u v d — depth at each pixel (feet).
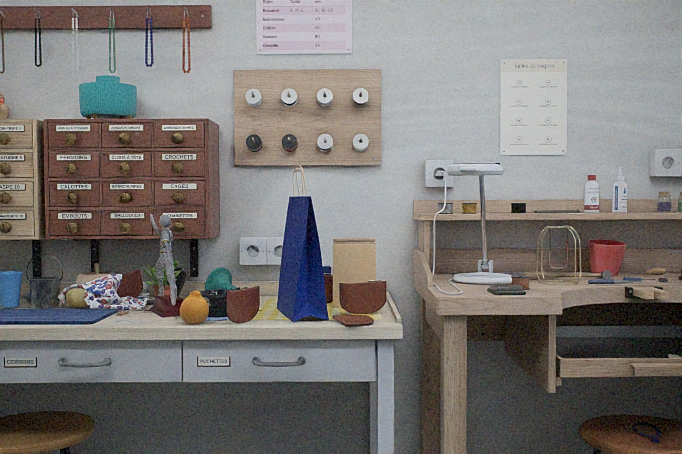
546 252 7.880
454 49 7.875
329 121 7.848
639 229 7.940
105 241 7.961
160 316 6.512
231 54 7.884
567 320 7.718
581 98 7.890
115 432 8.038
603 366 6.067
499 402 8.014
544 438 8.027
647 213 7.351
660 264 7.881
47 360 6.098
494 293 6.071
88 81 7.899
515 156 7.915
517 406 8.015
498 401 8.013
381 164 7.922
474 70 7.883
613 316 7.715
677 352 6.900
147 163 7.294
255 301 6.322
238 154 7.864
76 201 7.232
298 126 7.851
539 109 7.881
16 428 6.762
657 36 7.864
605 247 7.438
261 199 7.940
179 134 7.183
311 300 6.302
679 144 7.905
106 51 7.886
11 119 7.282
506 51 7.874
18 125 7.284
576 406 8.013
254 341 6.088
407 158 7.919
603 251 7.457
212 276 7.447
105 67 7.893
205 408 8.025
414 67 7.883
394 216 7.943
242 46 7.880
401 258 7.959
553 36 7.867
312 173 7.928
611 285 6.683
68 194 7.205
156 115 7.910
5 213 7.316
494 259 7.884
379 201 7.937
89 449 8.046
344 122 7.848
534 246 7.950
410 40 7.873
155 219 7.314
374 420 7.796
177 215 7.310
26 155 7.294
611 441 6.326
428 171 7.783
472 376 8.004
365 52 7.879
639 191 7.925
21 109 7.912
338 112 7.845
